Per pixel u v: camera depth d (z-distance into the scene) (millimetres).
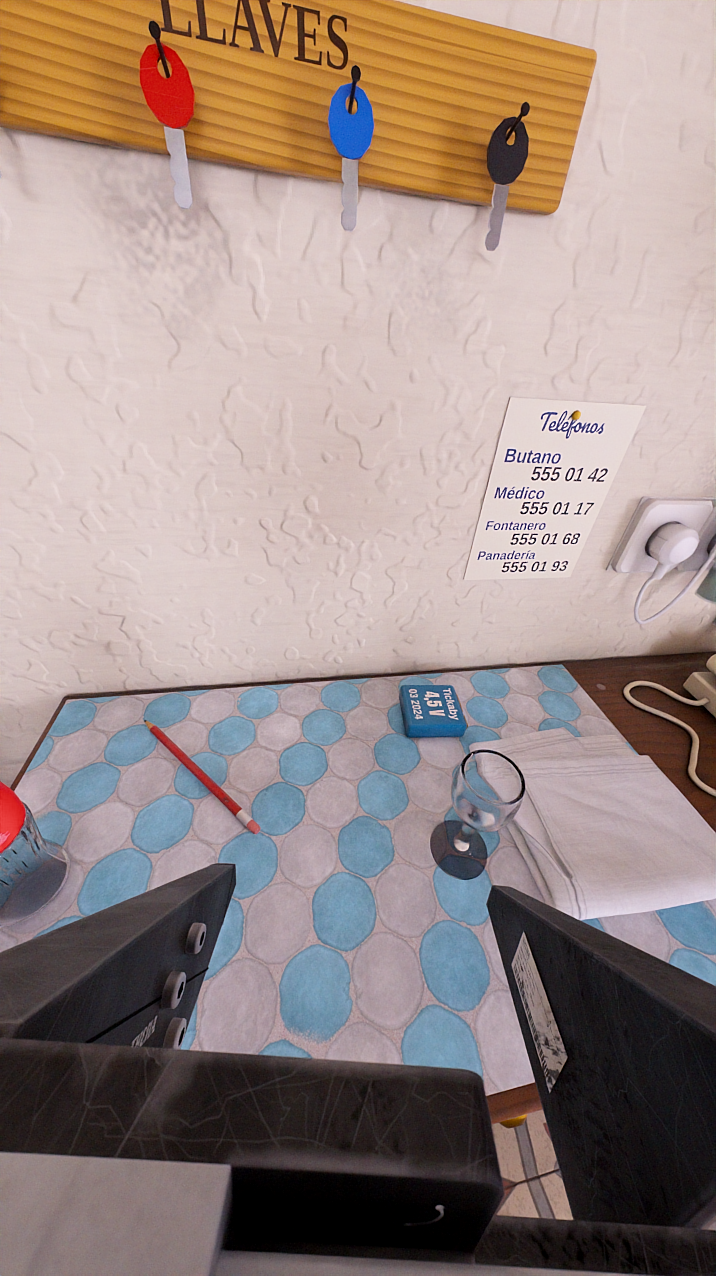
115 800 334
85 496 309
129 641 398
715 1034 54
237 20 185
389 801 350
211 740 388
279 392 289
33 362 256
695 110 238
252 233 237
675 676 521
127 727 393
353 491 343
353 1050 227
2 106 188
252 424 298
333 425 308
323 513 351
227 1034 229
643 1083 66
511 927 118
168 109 186
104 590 360
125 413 281
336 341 276
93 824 317
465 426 326
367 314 270
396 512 362
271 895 286
